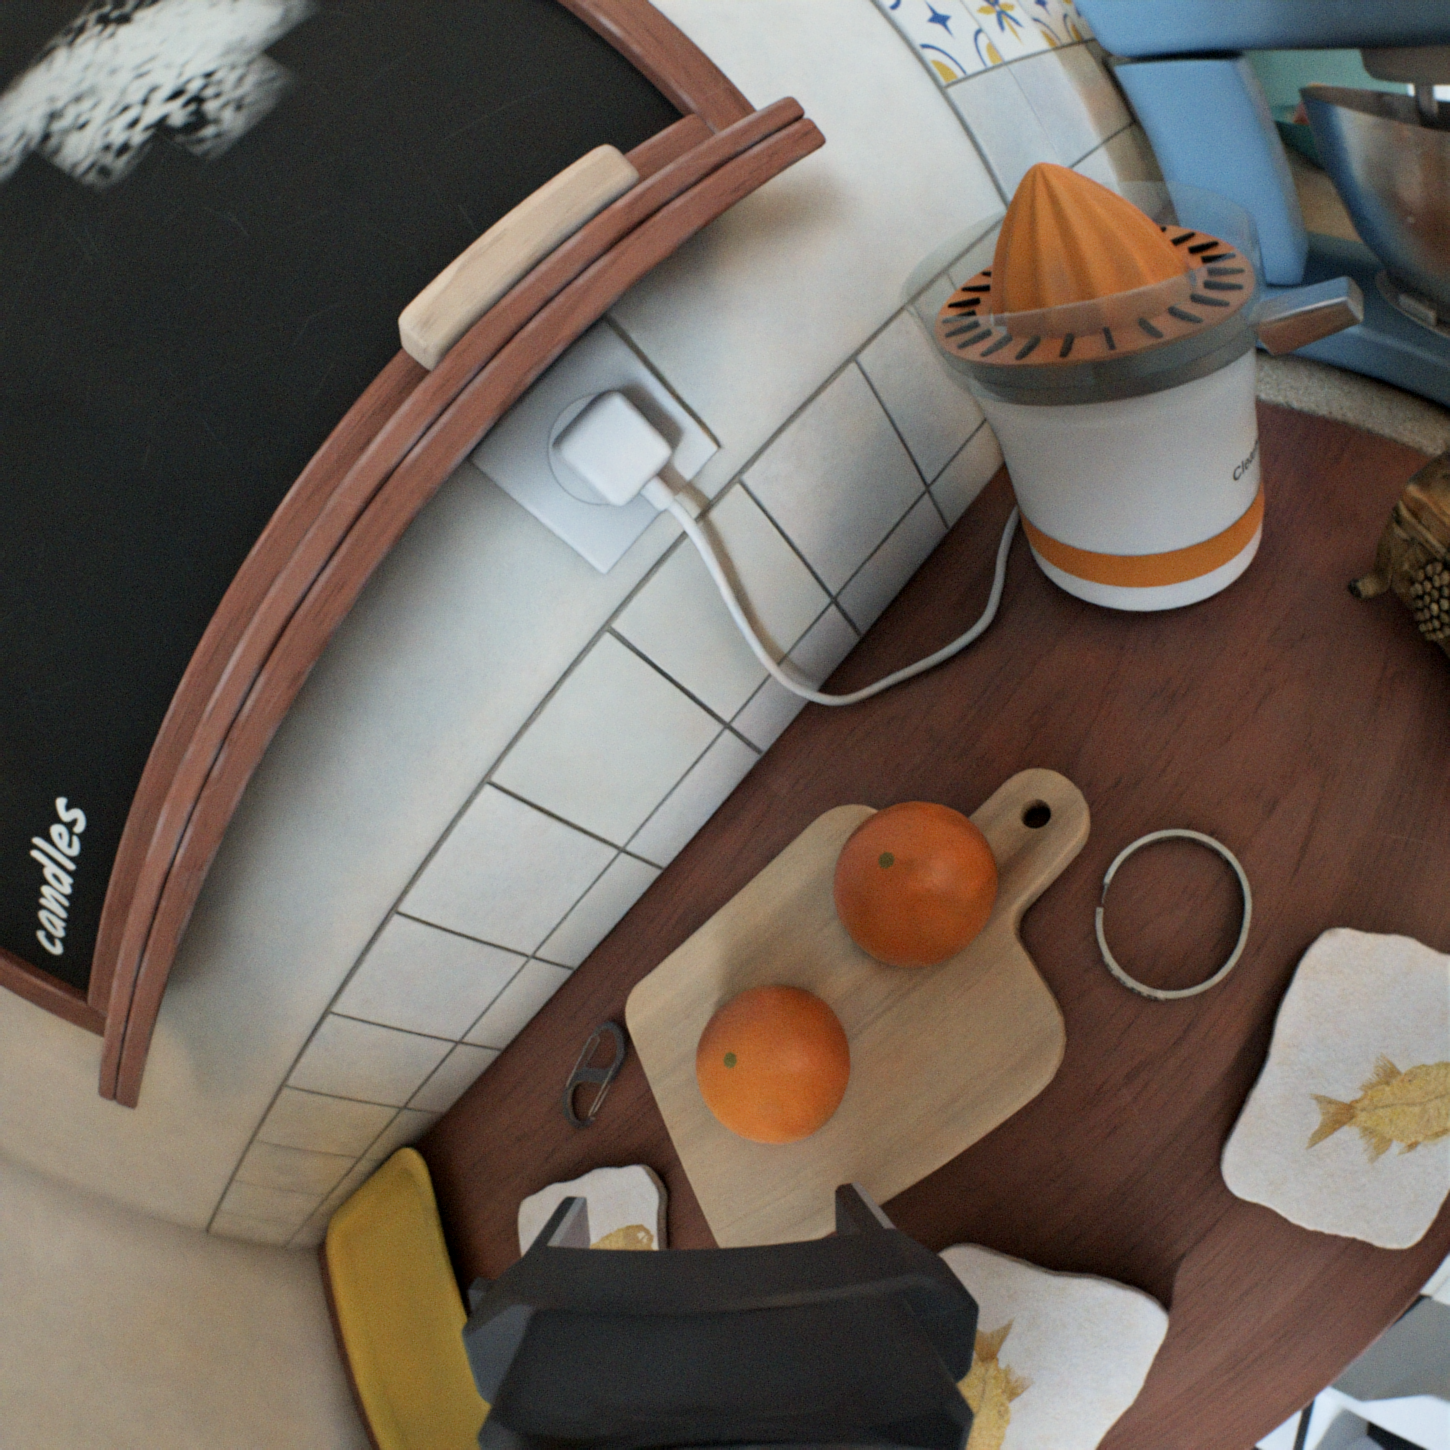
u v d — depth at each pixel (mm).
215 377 132
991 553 314
